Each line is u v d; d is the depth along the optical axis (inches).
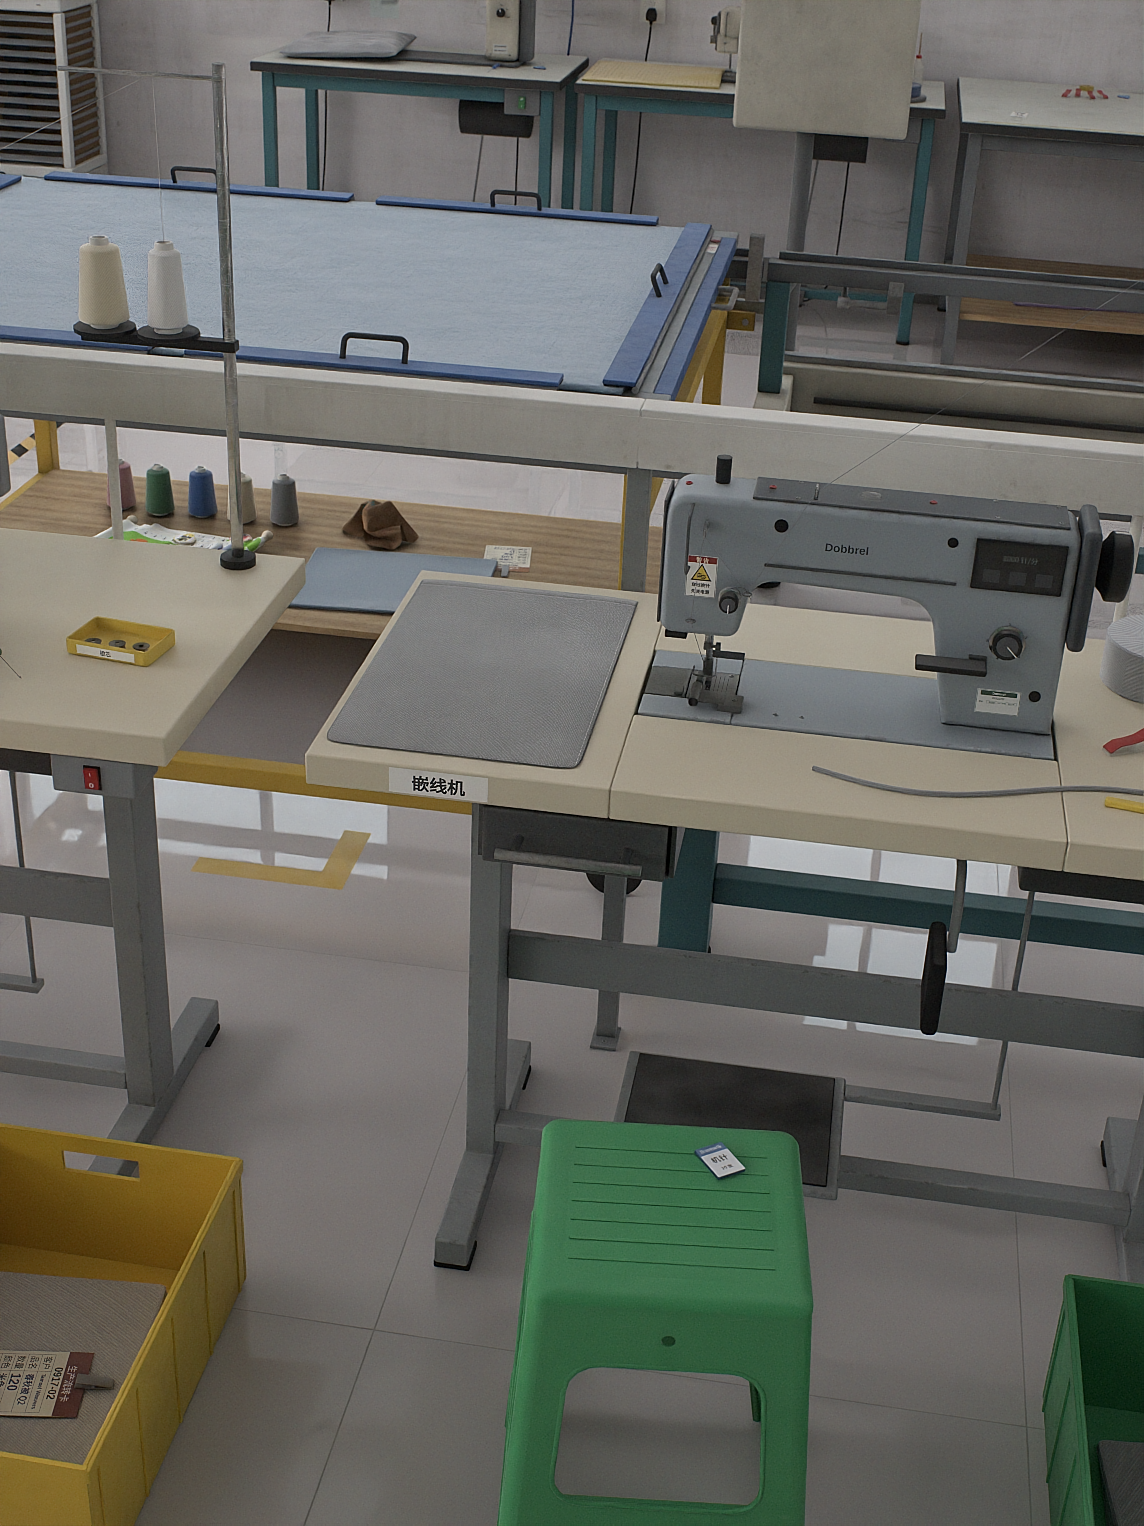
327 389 99.88
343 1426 89.19
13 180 163.25
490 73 251.28
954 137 267.00
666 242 154.17
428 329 129.74
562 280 142.59
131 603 97.08
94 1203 96.24
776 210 275.38
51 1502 77.60
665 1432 89.71
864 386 170.51
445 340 127.31
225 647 92.92
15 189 161.83
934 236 273.51
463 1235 98.01
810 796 82.17
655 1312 72.19
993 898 120.30
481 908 96.66
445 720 86.68
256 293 136.90
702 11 264.77
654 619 98.07
